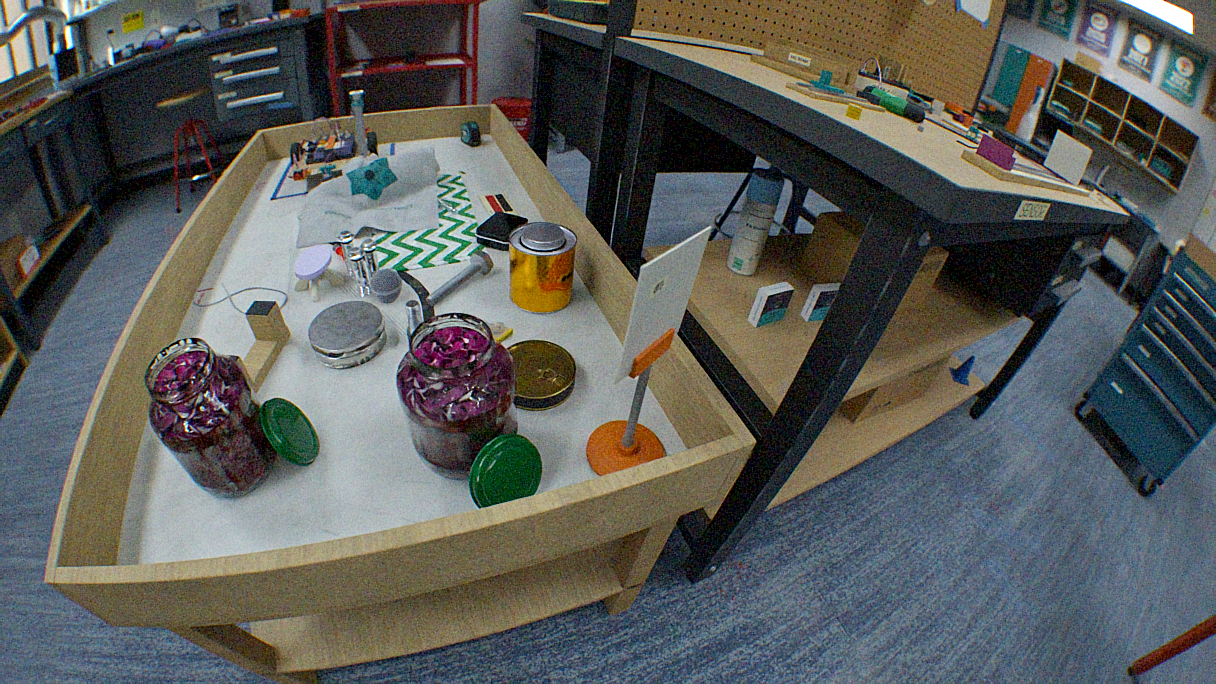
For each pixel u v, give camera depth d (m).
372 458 0.470
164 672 0.492
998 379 1.262
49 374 0.904
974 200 0.291
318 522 0.399
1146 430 1.068
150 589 0.231
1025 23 3.356
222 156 1.993
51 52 1.034
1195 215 2.096
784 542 0.986
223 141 2.143
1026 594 0.844
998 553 0.955
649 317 0.372
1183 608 0.639
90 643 0.438
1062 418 1.423
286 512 0.397
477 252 0.747
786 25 0.806
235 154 2.275
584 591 0.699
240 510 0.383
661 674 0.740
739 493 0.676
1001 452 1.255
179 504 0.363
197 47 1.393
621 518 0.429
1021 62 3.356
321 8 1.968
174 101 1.493
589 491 0.378
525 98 2.787
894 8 0.852
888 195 0.370
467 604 0.652
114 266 1.419
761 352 0.729
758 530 1.007
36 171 1.066
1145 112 2.362
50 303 1.151
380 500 0.433
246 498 0.396
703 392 0.488
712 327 0.770
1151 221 2.582
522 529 0.366
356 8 1.759
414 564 0.341
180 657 0.535
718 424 0.470
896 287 0.402
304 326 0.612
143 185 2.024
